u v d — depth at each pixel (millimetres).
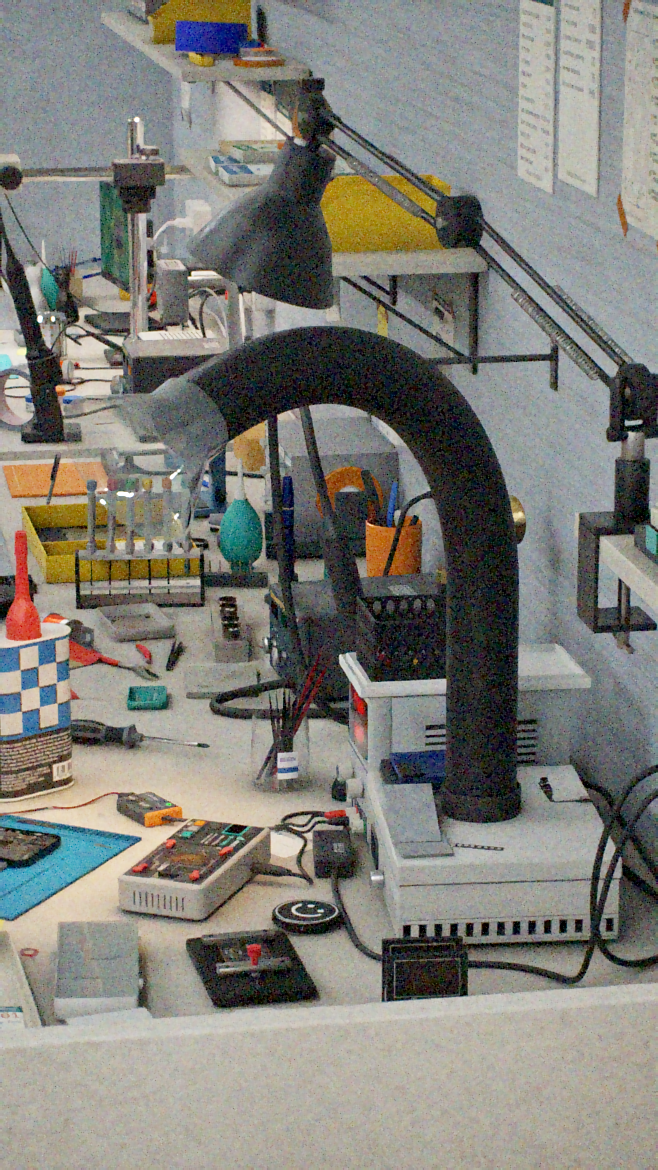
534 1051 1198
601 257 2951
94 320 5693
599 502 3003
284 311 4966
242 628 3543
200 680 3398
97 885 2785
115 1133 1175
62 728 3036
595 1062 1204
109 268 5754
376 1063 1187
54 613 3562
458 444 2578
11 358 5376
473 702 2679
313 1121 1189
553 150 3114
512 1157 1208
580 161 3001
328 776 3091
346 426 4198
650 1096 1212
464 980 2453
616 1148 1215
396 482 4047
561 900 2621
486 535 2631
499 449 3436
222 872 2723
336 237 3470
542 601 3264
